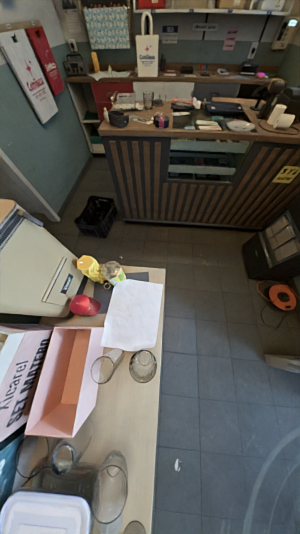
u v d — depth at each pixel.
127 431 0.370
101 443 0.359
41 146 1.377
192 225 1.624
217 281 1.343
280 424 0.882
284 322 1.166
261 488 0.758
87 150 2.213
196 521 0.710
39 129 1.333
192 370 1.030
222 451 0.835
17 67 1.024
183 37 1.439
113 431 0.370
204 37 1.425
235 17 1.296
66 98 1.640
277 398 0.943
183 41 1.462
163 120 0.793
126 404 0.396
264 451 0.828
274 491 0.750
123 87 1.583
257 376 1.004
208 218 1.448
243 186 1.081
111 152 0.956
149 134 0.835
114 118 0.799
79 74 1.578
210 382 0.995
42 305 0.354
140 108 0.951
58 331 0.388
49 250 0.352
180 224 1.629
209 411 0.923
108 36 1.411
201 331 1.149
